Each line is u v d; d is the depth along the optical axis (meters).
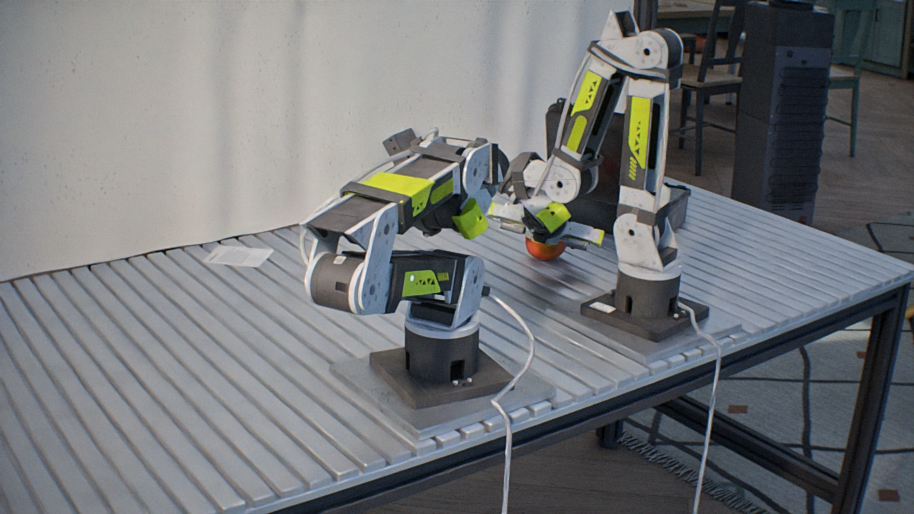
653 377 1.449
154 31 1.689
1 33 1.528
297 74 1.879
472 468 1.303
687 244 1.935
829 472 2.088
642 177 1.490
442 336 1.303
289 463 1.182
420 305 1.324
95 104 1.663
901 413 2.786
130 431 1.223
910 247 4.157
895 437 2.657
